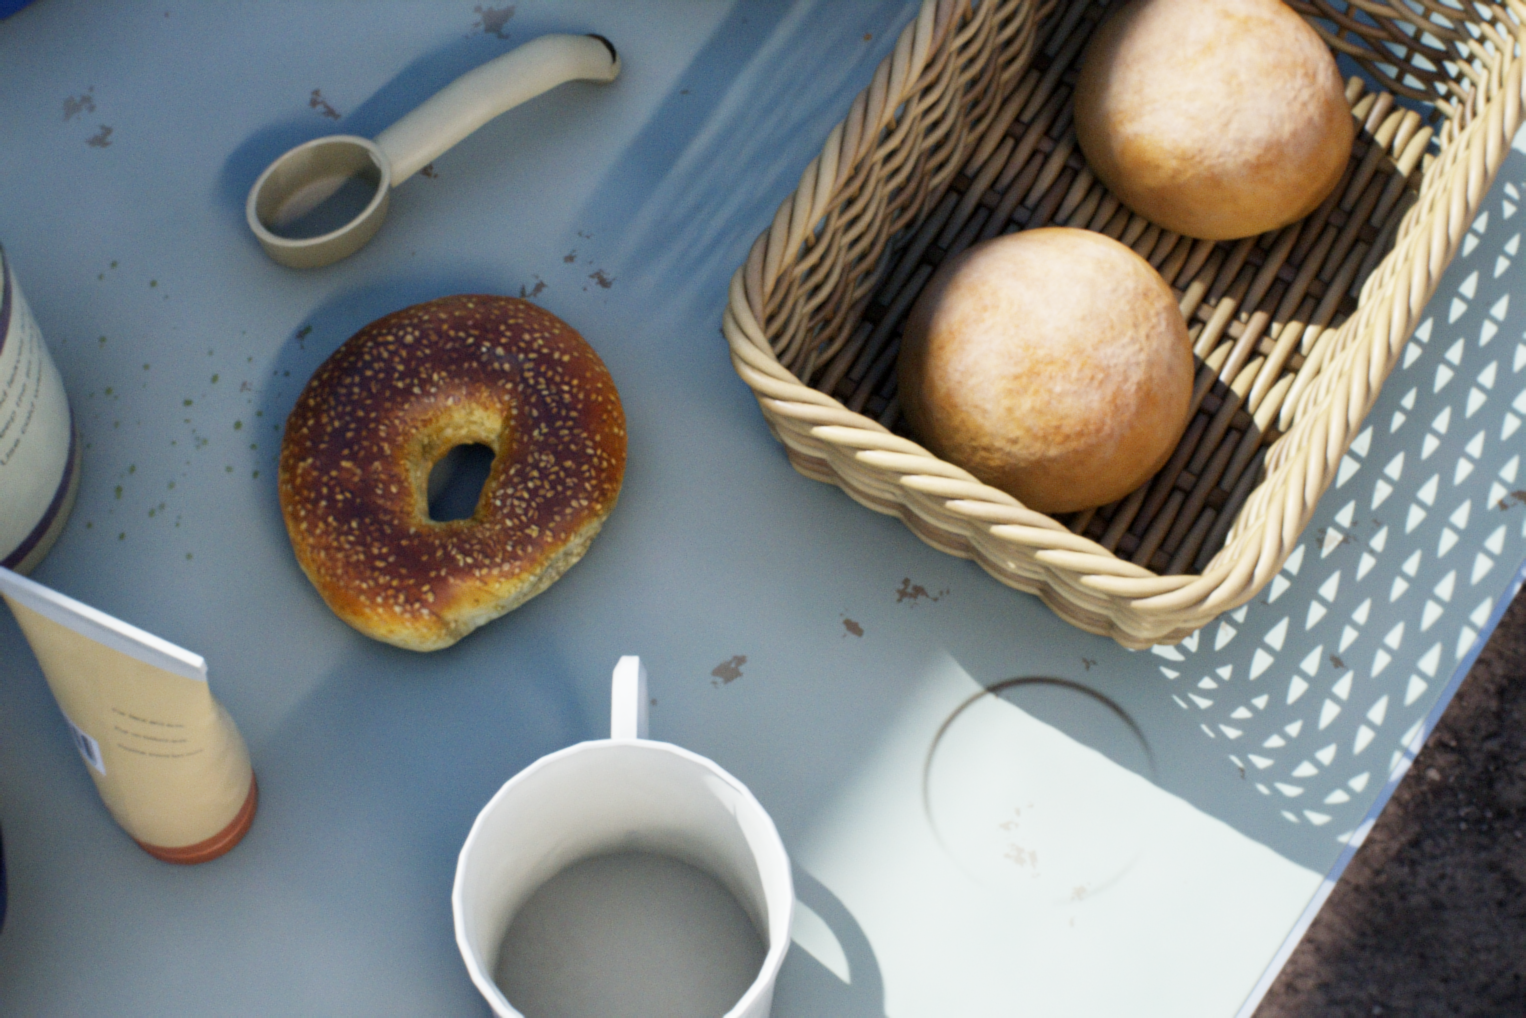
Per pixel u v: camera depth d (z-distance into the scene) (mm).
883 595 793
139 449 807
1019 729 777
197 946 747
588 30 869
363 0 873
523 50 837
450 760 770
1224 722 779
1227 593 715
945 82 807
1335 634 790
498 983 741
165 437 809
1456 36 830
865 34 870
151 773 690
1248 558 719
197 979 743
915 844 763
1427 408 820
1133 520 800
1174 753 775
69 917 749
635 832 741
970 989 746
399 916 752
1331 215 840
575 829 729
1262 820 767
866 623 789
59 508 786
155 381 816
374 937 749
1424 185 835
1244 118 796
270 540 796
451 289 830
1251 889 759
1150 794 770
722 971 743
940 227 835
